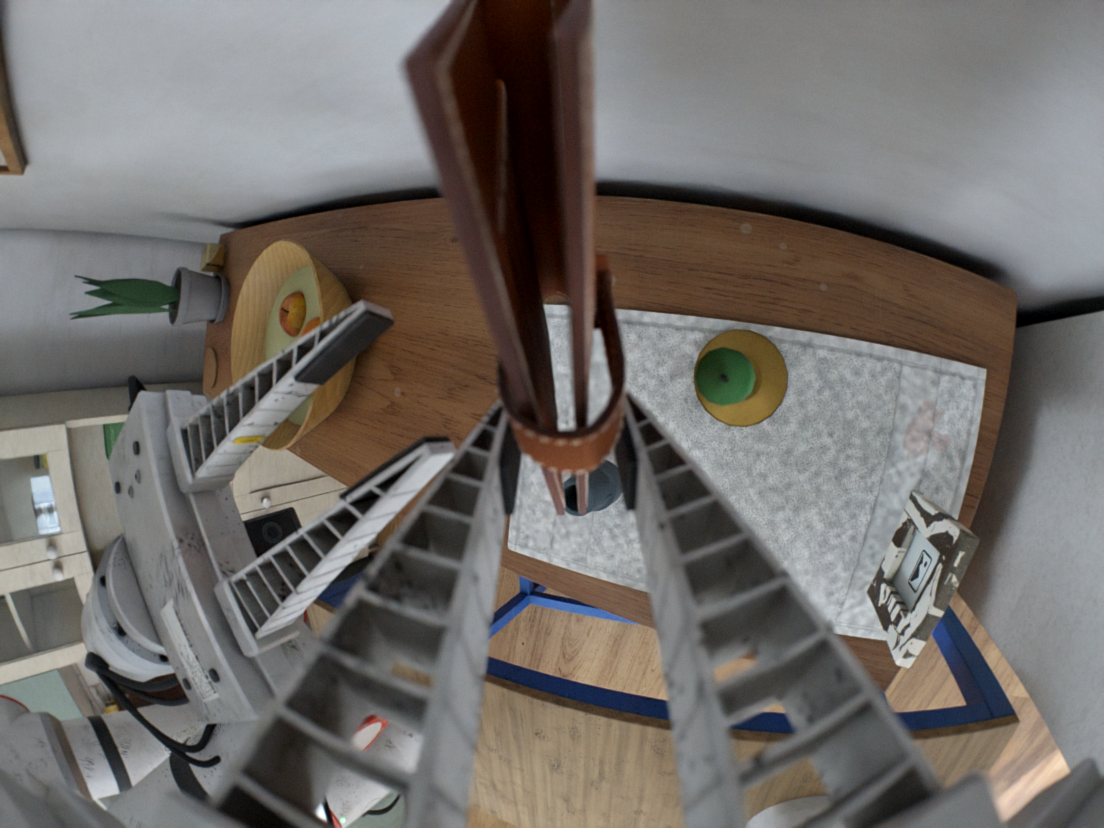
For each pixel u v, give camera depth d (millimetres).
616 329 76
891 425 274
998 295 213
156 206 527
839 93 144
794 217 337
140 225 686
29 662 366
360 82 222
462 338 456
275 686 115
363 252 522
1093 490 125
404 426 506
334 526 103
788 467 317
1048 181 92
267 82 203
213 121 248
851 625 293
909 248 288
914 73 99
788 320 311
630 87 207
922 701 796
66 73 83
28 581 425
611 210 369
